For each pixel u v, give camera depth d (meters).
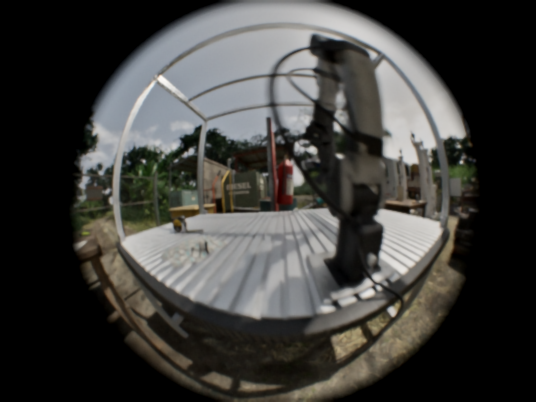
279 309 0.117
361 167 0.125
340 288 0.124
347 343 0.226
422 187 1.081
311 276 0.187
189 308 0.089
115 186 0.148
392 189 3.736
